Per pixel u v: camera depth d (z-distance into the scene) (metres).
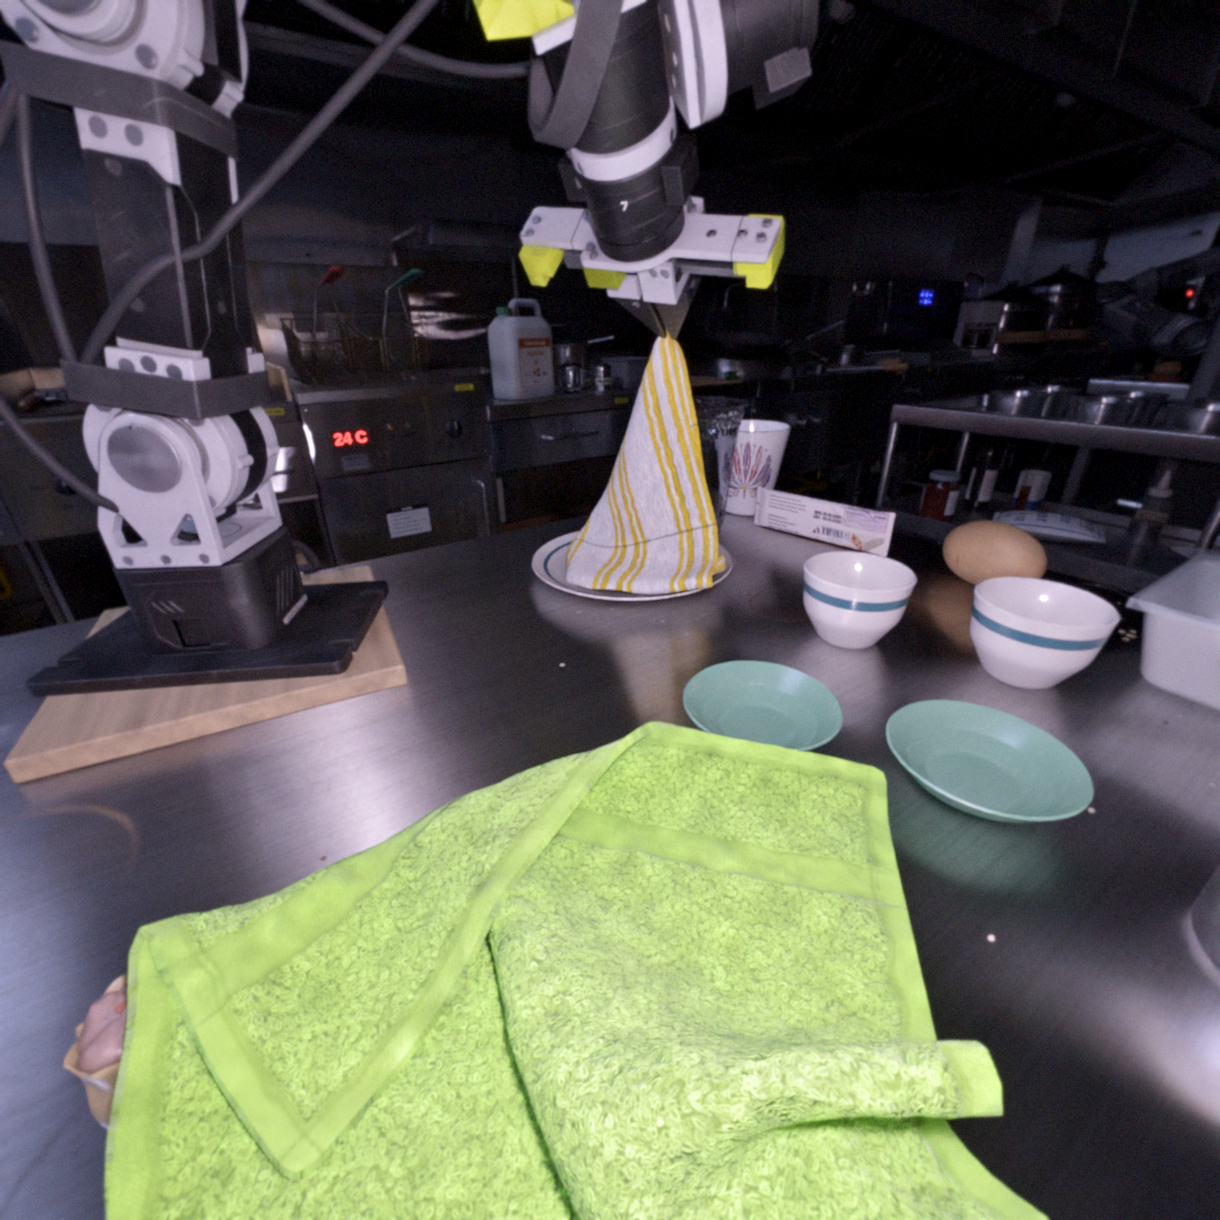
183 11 0.243
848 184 3.373
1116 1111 0.165
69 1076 0.177
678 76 0.271
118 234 0.271
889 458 1.629
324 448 1.501
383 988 0.191
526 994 0.174
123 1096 0.147
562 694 0.356
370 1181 0.151
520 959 0.183
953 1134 0.156
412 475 1.653
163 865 0.247
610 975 0.183
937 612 0.448
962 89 2.585
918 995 0.190
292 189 2.008
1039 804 0.258
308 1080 0.166
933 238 3.958
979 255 4.314
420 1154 0.156
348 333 1.947
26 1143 0.162
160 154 0.261
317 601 0.428
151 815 0.272
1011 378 3.382
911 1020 0.183
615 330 2.759
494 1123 0.161
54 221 1.733
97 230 0.270
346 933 0.203
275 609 0.376
